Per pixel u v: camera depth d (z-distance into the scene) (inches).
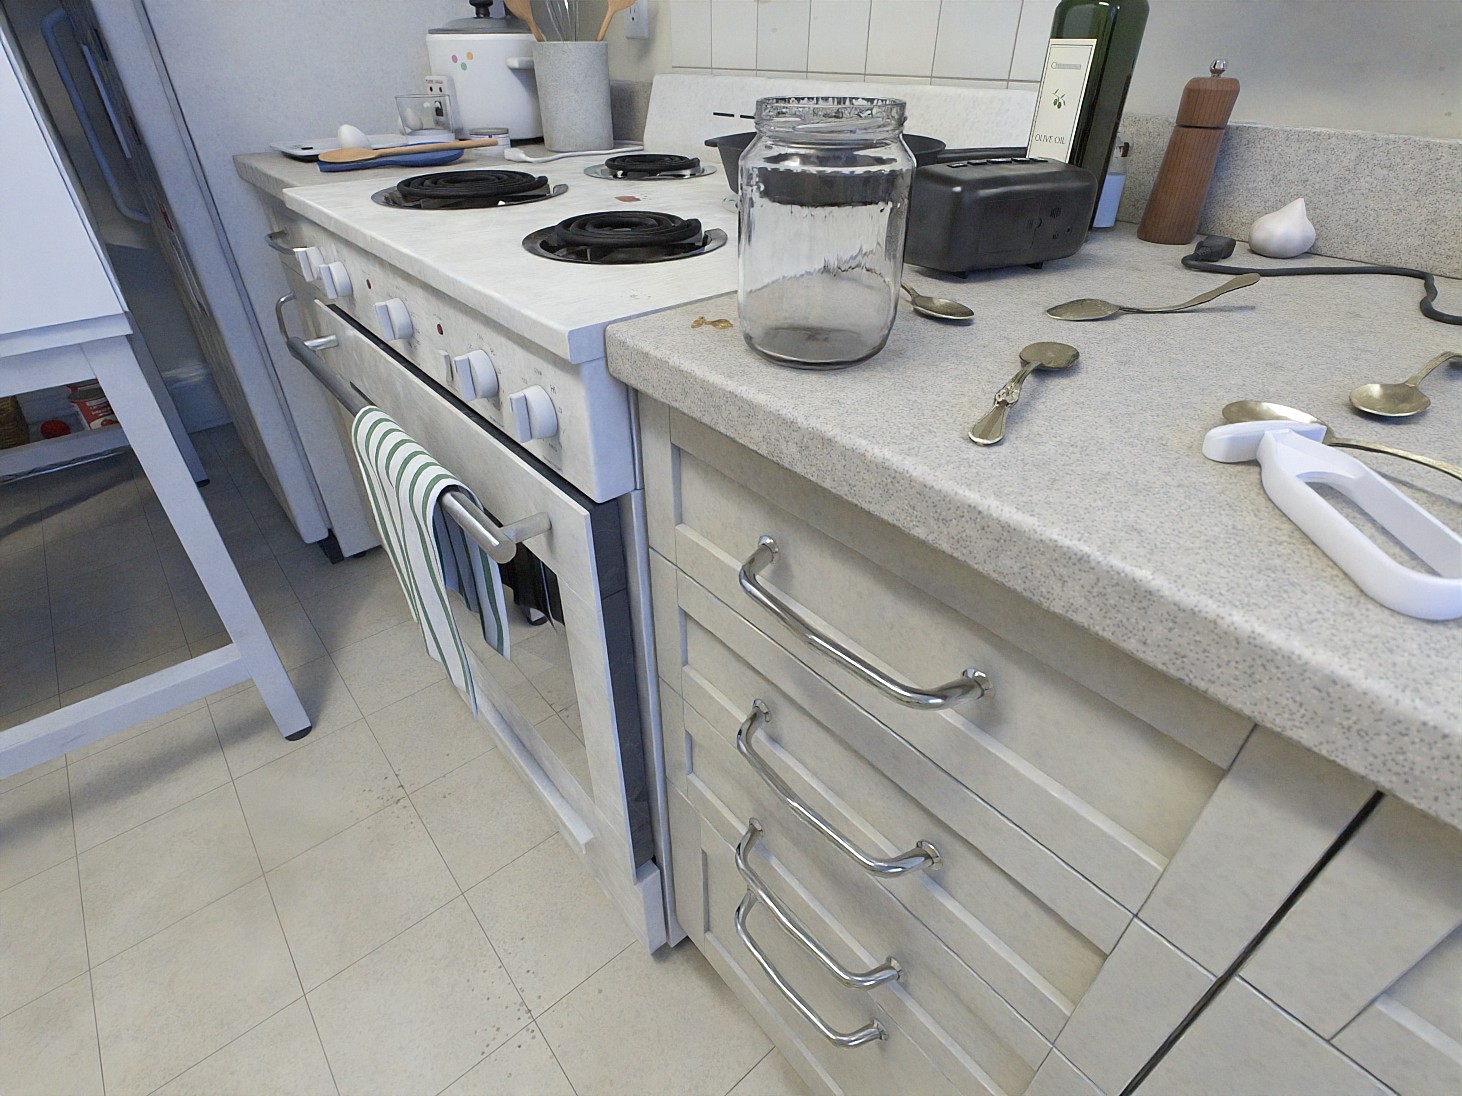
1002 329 19.17
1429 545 10.24
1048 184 21.87
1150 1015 14.59
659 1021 37.98
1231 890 12.12
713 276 23.42
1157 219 27.01
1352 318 20.07
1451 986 10.25
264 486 83.62
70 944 41.03
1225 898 12.26
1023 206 21.86
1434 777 8.48
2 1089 35.18
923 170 22.10
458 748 52.70
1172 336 18.76
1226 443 12.88
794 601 19.38
